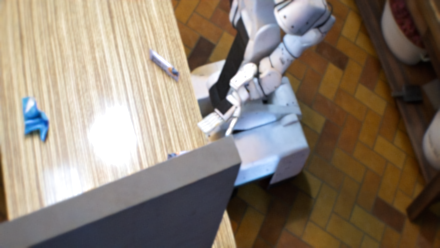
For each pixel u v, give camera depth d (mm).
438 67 2733
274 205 3106
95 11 2512
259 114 2752
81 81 2358
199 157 822
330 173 3243
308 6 1862
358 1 3546
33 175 2156
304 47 2213
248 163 2752
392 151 3377
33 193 2127
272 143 2817
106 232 805
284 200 3128
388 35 3394
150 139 2306
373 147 3366
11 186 2120
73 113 2293
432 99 3335
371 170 3299
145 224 848
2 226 729
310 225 3093
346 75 3542
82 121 2286
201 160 821
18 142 2199
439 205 3282
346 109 3439
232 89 2307
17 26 2414
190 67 3369
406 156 3382
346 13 3753
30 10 2459
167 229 907
